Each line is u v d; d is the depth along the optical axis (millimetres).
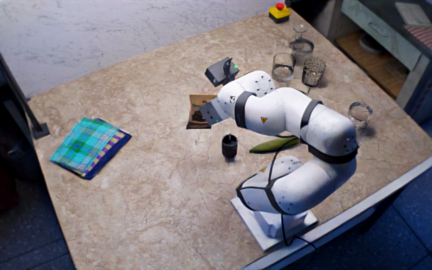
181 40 1628
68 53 1395
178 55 1571
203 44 1610
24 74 1359
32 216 2064
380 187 1190
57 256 1923
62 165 1258
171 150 1292
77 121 1374
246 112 750
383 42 1884
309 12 2309
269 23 1692
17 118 1629
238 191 878
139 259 1068
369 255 1901
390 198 1620
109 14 1356
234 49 1587
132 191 1201
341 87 1453
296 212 707
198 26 1618
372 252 1910
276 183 725
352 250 1923
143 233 1116
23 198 2133
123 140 1307
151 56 1572
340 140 659
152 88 1463
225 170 1242
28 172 2117
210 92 1444
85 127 1328
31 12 1184
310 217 1119
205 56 1564
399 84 2077
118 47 1496
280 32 1653
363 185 1197
